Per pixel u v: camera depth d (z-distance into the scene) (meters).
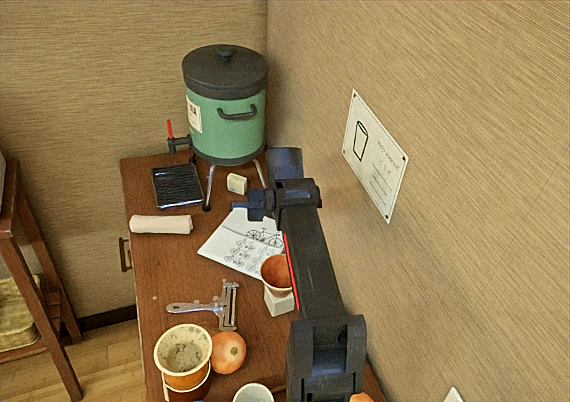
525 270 0.565
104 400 1.790
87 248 1.693
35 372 1.853
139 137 1.460
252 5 1.301
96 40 1.240
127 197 1.346
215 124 1.175
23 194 1.418
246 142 1.231
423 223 0.747
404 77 0.729
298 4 1.095
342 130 0.976
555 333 0.544
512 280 0.588
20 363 1.875
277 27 1.265
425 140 0.703
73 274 1.755
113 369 1.870
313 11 1.019
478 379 0.693
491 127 0.574
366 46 0.825
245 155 1.258
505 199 0.573
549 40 0.485
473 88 0.592
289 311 1.112
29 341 1.527
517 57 0.523
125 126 1.421
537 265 0.547
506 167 0.562
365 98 0.858
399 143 0.773
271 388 0.983
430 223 0.728
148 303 1.105
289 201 0.692
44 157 1.412
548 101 0.496
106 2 1.190
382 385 1.016
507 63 0.537
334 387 0.583
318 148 1.126
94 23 1.213
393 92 0.765
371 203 0.907
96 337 1.958
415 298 0.814
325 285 0.599
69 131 1.380
